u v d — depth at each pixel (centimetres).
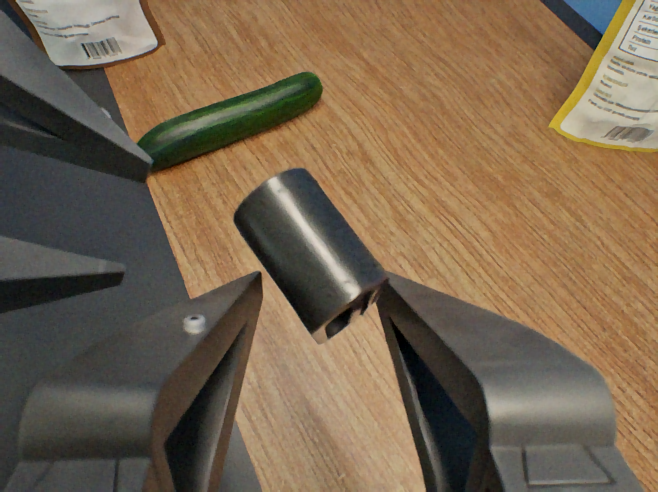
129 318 36.5
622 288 38.5
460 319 9.7
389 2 55.6
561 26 54.1
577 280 38.8
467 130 46.3
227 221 40.7
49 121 10.6
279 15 54.0
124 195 42.0
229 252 39.3
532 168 44.2
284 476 31.4
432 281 38.4
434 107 47.7
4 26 9.8
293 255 9.7
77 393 7.0
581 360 7.6
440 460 10.0
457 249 39.9
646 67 37.8
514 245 40.2
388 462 31.9
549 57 51.6
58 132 10.9
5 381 34.1
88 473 6.7
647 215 42.0
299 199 9.9
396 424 33.1
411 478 31.5
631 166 44.6
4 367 34.6
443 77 49.8
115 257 39.0
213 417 10.8
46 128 11.2
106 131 10.9
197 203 41.6
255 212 10.0
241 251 39.4
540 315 37.2
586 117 43.3
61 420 6.8
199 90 48.1
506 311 37.3
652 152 45.5
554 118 45.8
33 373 34.4
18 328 36.0
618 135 43.9
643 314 37.5
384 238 40.3
